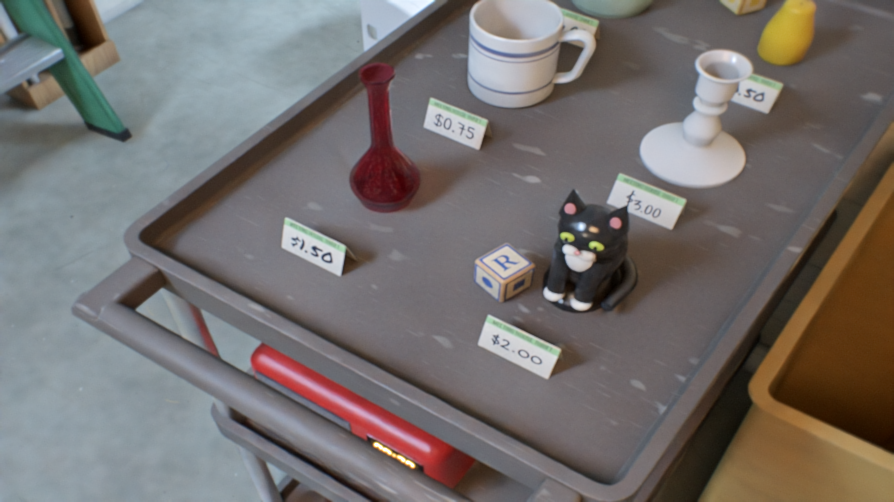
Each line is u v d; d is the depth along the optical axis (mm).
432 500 607
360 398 918
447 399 684
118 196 1974
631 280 733
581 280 699
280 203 815
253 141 829
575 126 883
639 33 981
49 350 1714
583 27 952
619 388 691
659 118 891
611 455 655
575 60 950
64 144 2080
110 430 1604
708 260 774
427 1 2020
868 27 989
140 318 704
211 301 728
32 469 1555
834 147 865
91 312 706
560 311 738
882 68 943
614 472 646
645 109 900
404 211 809
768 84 882
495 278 721
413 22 947
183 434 1600
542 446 659
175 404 1639
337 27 2373
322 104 883
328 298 746
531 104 895
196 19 2393
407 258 774
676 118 891
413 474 619
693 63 947
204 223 799
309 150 860
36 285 1814
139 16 2401
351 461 627
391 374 699
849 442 811
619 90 919
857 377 1452
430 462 888
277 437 1054
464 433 644
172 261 736
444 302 744
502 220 803
